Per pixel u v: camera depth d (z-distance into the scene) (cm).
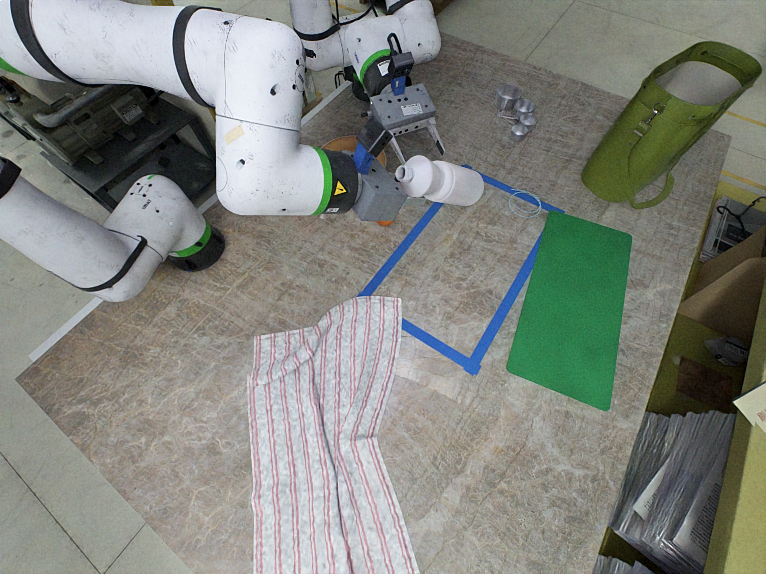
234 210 44.3
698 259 155.2
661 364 134.4
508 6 313.3
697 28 294.5
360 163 53.1
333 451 73.4
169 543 66.7
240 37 36.0
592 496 69.5
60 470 146.8
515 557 65.2
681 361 134.3
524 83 129.8
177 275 93.8
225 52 36.4
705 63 89.1
